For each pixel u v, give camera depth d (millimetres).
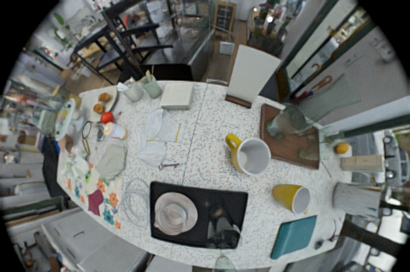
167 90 279
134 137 298
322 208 269
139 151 291
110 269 396
